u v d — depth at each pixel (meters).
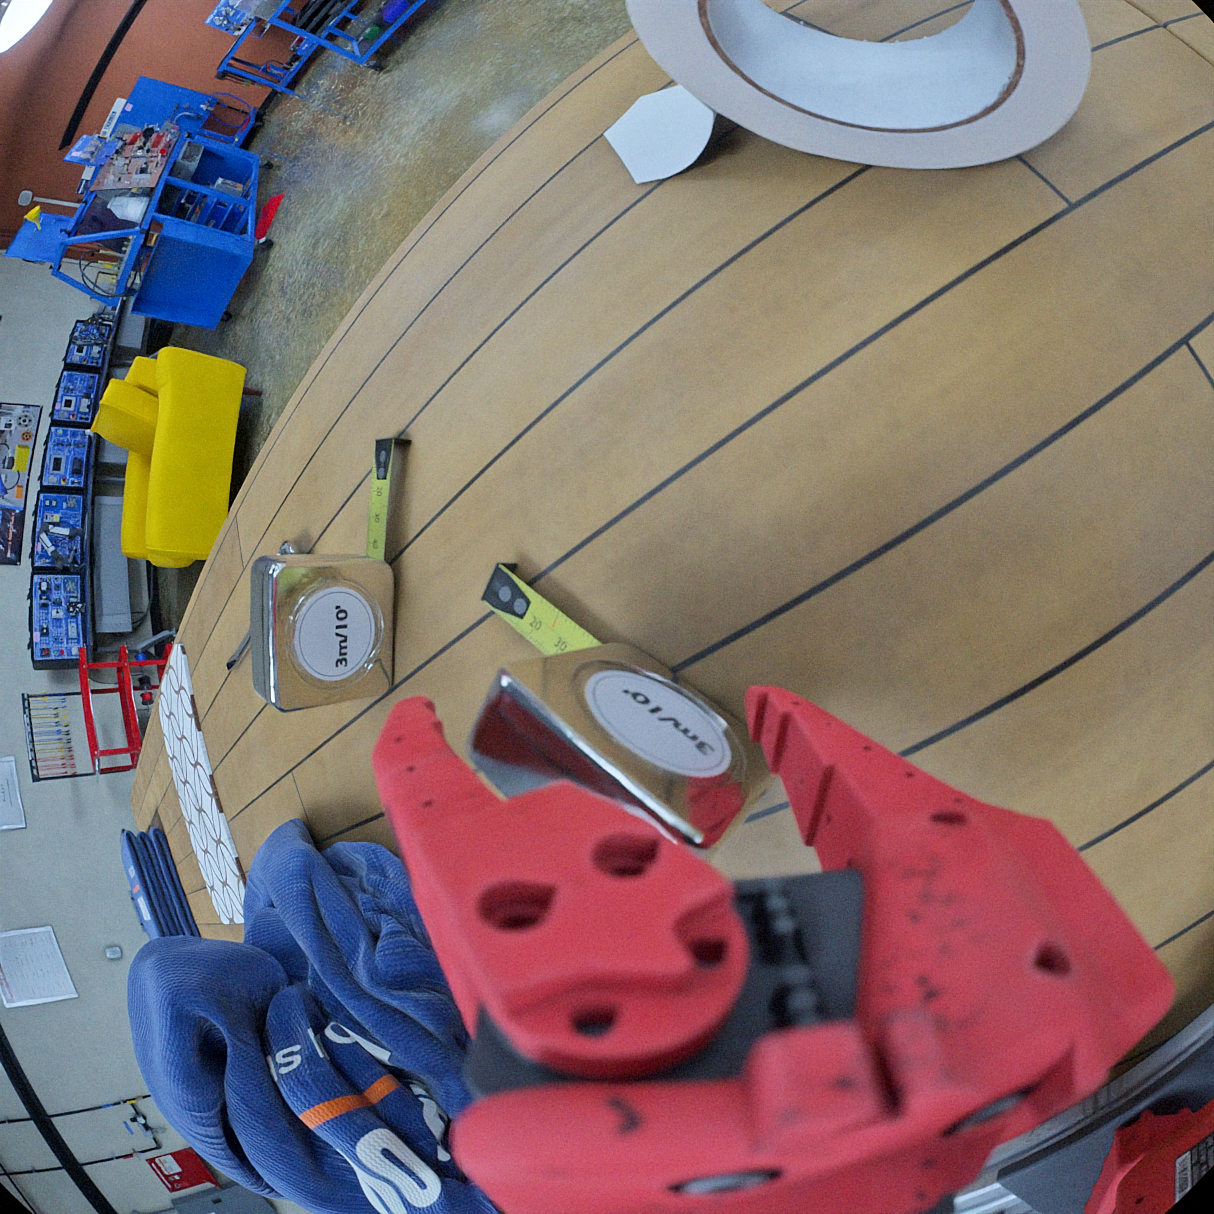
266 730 0.286
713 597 0.135
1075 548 0.087
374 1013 0.145
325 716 0.240
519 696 0.099
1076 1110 0.058
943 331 0.101
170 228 1.993
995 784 0.096
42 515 2.793
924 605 0.107
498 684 0.102
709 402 0.135
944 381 0.102
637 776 0.090
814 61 0.088
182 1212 1.003
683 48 0.079
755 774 0.109
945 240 0.097
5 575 2.582
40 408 3.190
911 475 0.108
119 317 3.855
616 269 0.150
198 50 2.566
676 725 0.114
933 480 0.105
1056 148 0.073
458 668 0.186
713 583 0.135
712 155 0.130
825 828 0.079
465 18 1.704
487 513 0.178
